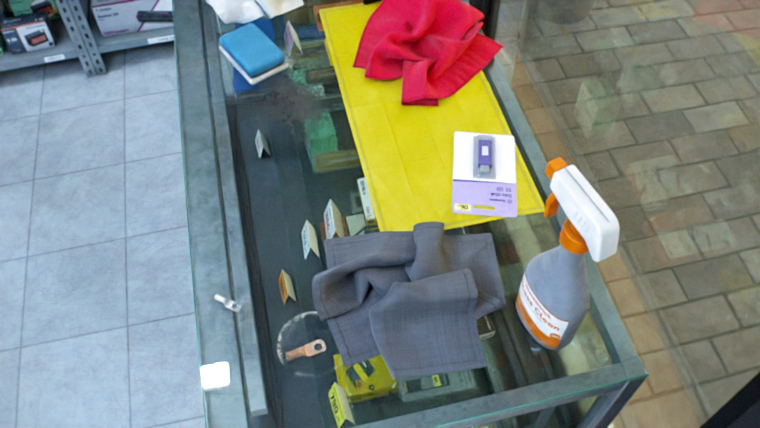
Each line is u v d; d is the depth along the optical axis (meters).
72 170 2.171
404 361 0.759
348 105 0.993
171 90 2.379
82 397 1.734
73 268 1.959
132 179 2.149
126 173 2.163
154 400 1.731
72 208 2.083
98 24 2.319
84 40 2.300
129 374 1.771
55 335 1.835
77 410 1.713
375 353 0.769
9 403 1.721
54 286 1.924
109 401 1.728
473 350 0.771
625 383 0.765
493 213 0.880
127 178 2.151
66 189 2.127
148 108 2.329
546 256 0.703
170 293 1.912
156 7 2.319
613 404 0.817
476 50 1.061
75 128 2.278
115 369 1.779
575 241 0.638
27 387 1.747
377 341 0.765
